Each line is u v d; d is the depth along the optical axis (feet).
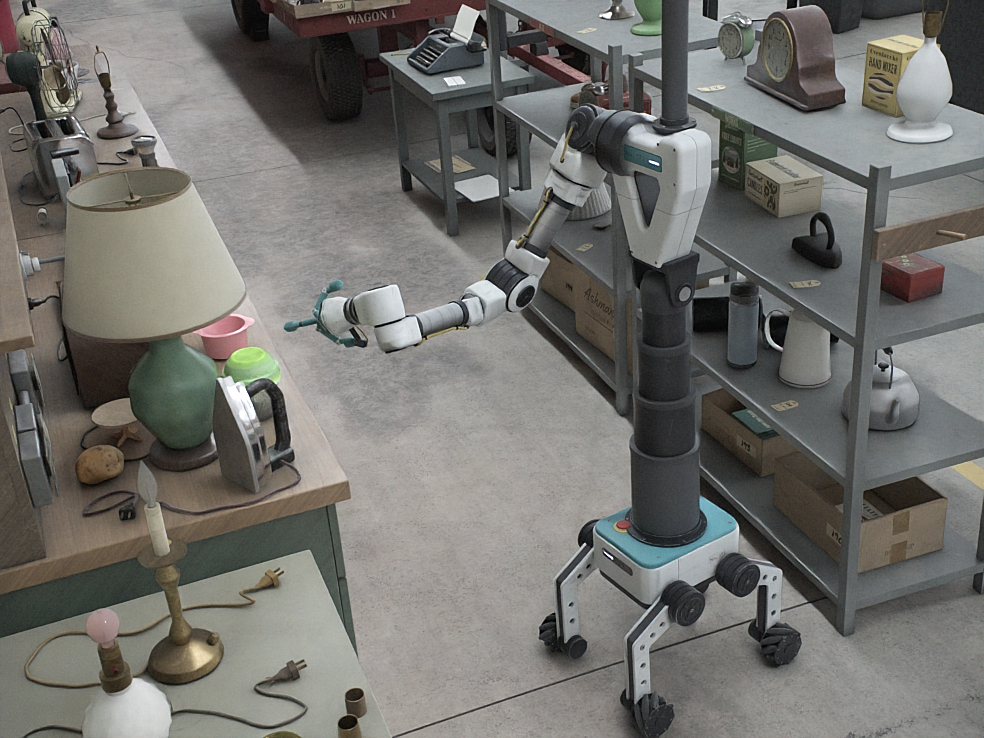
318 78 24.956
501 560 11.900
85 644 7.197
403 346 8.594
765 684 10.240
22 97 16.304
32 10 15.179
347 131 24.185
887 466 10.160
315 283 17.954
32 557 7.363
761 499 11.916
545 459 13.402
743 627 10.849
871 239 8.992
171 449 8.167
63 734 6.591
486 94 18.417
